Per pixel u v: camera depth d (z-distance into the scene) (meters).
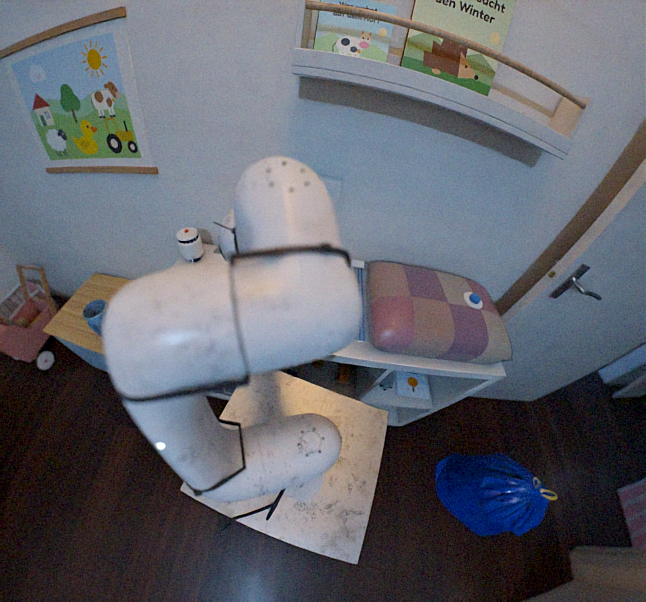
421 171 0.526
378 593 0.593
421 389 0.874
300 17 0.268
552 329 0.695
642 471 0.828
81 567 0.464
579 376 0.938
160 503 0.732
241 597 0.547
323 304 0.126
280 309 0.118
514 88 0.340
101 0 0.258
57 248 0.917
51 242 0.887
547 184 0.468
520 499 0.572
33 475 0.625
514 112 0.309
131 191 0.652
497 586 0.566
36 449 0.703
